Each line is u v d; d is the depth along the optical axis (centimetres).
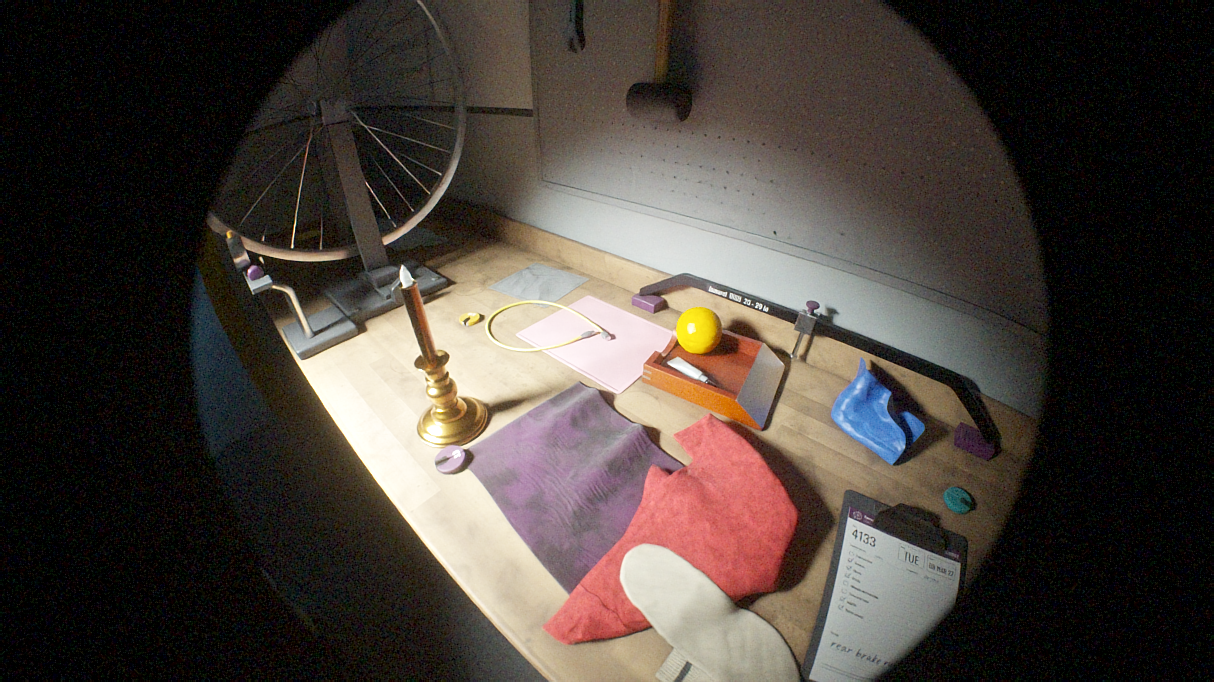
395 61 105.6
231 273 124.6
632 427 51.2
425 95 103.5
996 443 49.7
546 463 46.7
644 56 59.5
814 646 30.4
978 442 48.2
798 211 56.3
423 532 38.7
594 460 46.9
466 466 46.2
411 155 125.4
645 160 68.9
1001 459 47.9
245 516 116.2
